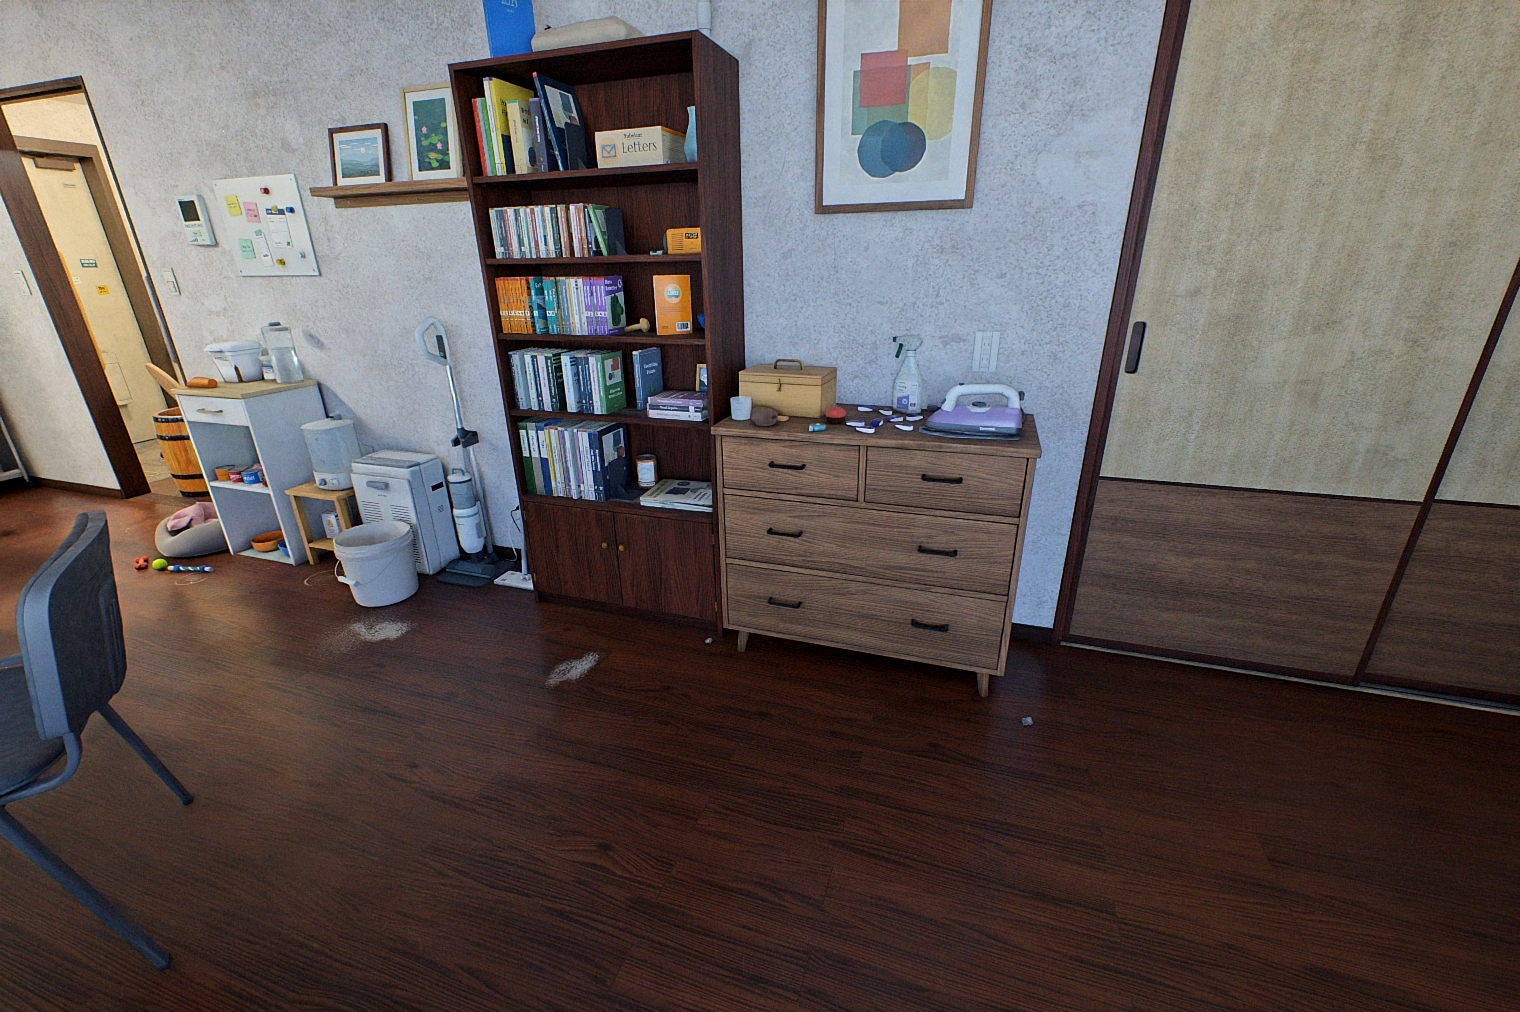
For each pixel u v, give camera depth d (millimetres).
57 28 2700
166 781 1582
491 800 1618
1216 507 1918
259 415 2687
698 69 1664
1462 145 1483
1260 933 1271
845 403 2166
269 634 2366
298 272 2728
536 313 2122
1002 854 1448
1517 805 1551
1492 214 1507
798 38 1833
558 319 2098
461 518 2674
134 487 3810
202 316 3031
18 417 3855
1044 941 1264
